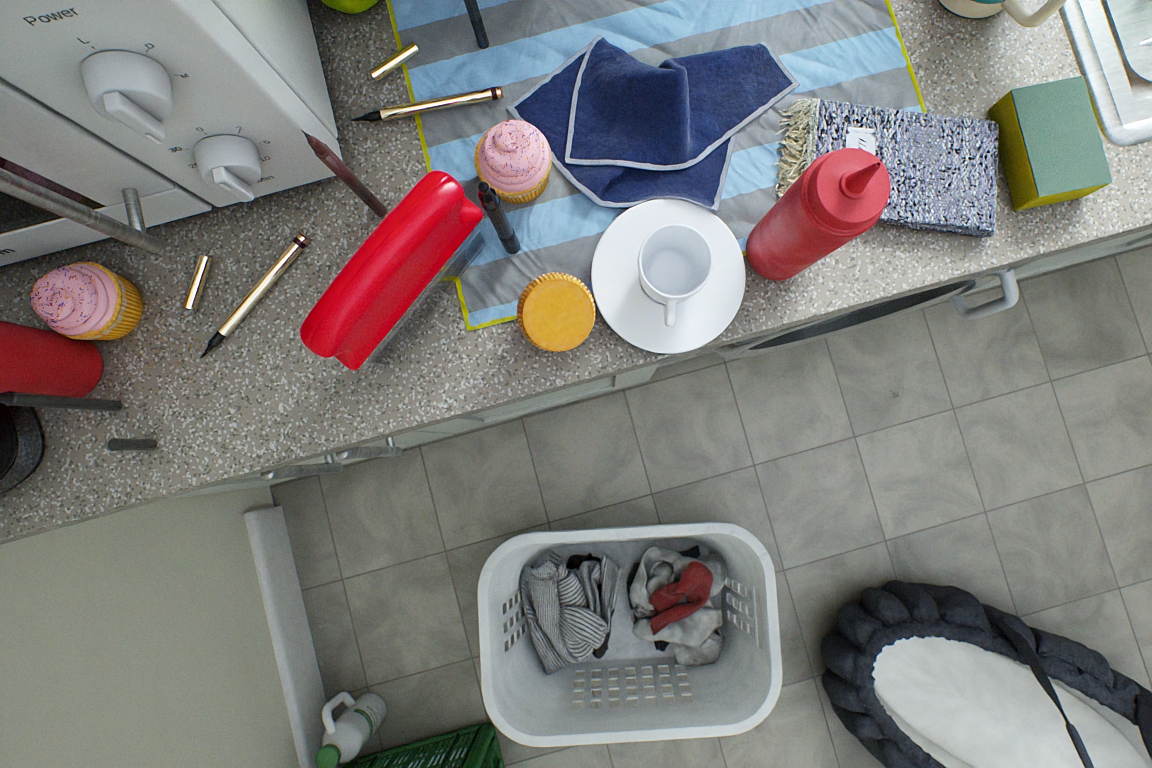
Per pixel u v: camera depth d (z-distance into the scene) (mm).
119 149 443
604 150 558
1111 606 1413
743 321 555
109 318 523
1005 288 953
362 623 1408
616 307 540
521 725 1156
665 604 1287
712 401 1451
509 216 561
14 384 478
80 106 387
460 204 459
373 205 537
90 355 538
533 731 1151
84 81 356
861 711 1246
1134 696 1245
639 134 555
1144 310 1469
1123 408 1450
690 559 1307
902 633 1231
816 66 574
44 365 493
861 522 1428
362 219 562
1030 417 1448
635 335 538
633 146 554
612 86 553
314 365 551
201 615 1104
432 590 1415
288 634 1321
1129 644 1406
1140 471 1438
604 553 1418
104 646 896
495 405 561
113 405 537
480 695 1396
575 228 560
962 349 1461
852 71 573
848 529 1427
